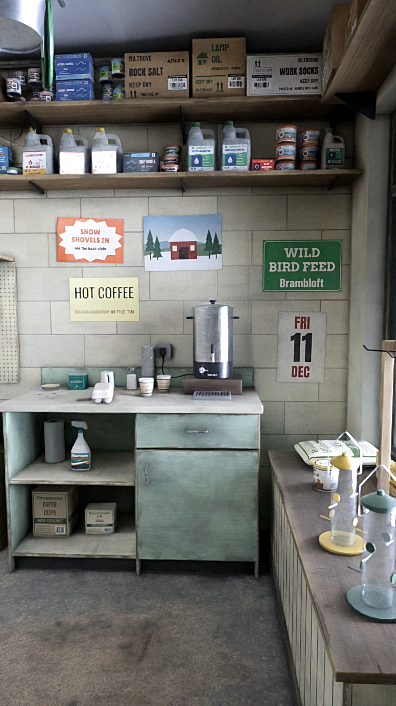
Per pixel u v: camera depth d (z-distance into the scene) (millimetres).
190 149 2595
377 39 1864
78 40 2568
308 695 1438
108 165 2668
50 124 2790
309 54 2447
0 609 2195
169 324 2880
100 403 2401
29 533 2706
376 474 2181
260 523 2968
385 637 1124
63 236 2859
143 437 2377
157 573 2489
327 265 2798
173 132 2774
